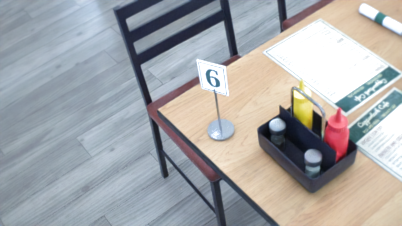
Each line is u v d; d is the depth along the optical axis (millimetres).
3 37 3051
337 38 1527
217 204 1748
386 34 1517
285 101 1392
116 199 2174
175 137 1740
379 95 1363
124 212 2127
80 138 2427
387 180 1188
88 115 2519
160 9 3009
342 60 1463
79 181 2261
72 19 3066
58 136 2454
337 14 1605
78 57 2821
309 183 1159
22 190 2267
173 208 2110
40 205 2201
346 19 1584
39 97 2652
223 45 2727
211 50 2713
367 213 1139
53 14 3131
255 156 1286
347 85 1397
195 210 2091
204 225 2040
